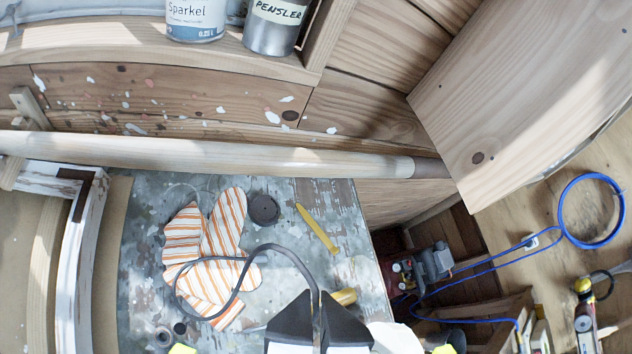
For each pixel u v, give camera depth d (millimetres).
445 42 240
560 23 103
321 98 286
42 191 102
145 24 154
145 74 167
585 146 300
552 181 611
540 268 586
